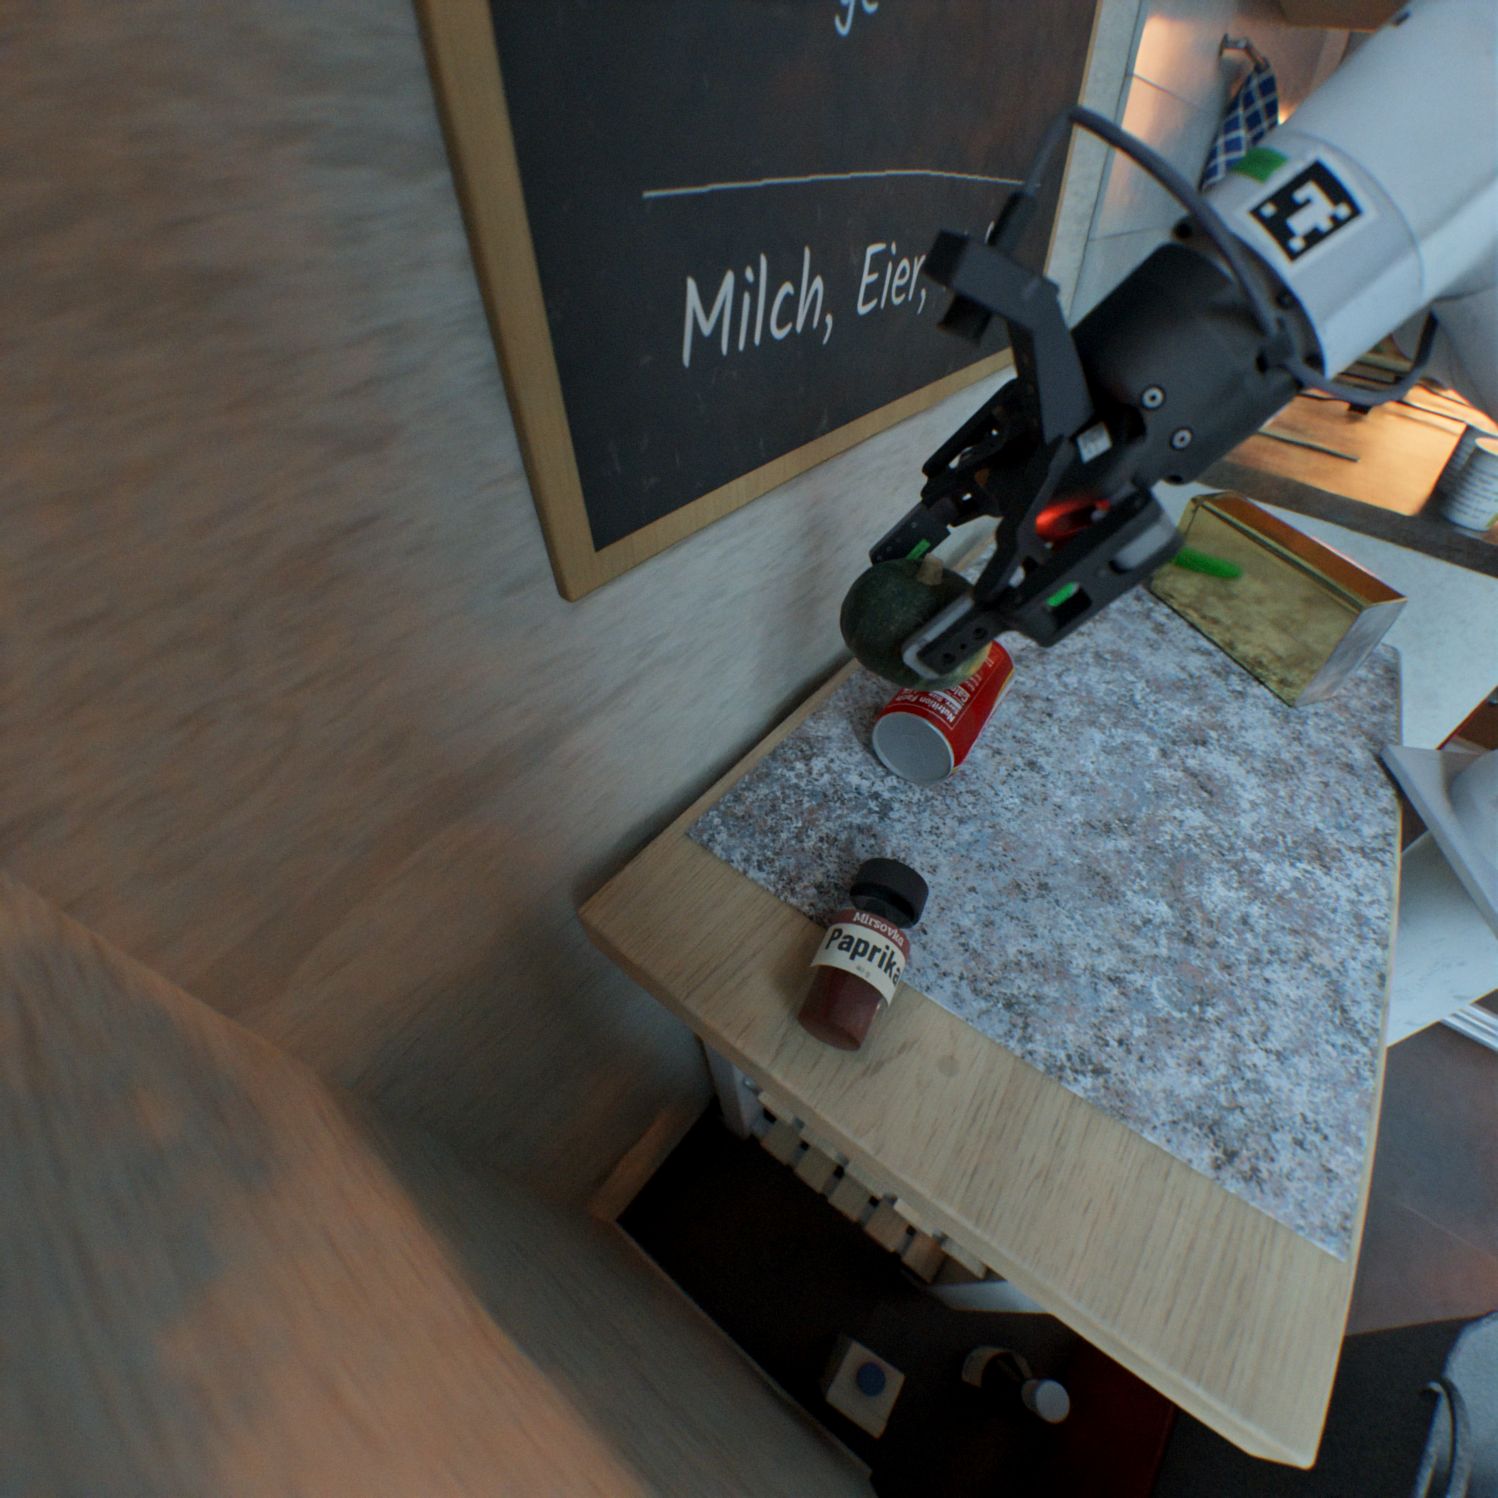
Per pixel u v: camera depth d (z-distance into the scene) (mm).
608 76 194
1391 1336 330
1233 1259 249
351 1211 212
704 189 247
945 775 421
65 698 166
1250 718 489
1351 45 1893
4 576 143
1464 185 139
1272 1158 274
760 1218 917
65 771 173
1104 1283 248
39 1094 116
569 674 337
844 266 339
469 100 168
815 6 240
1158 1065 309
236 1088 210
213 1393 95
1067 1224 265
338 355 186
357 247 175
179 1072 181
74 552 154
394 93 161
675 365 282
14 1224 86
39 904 175
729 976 356
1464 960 402
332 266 173
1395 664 538
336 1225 193
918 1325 814
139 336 145
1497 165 134
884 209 342
